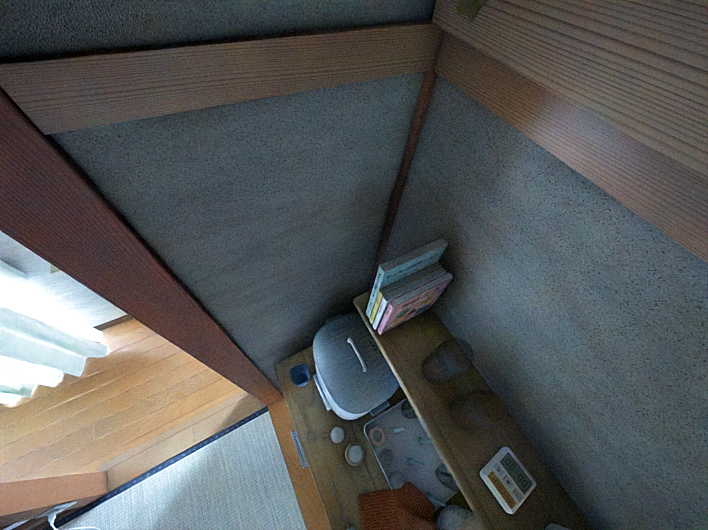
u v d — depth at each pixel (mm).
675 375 302
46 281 1408
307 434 930
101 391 1657
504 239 437
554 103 302
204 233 471
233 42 286
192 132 342
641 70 215
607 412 387
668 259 273
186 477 1467
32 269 1327
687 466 322
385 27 349
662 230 261
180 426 1587
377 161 544
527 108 328
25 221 314
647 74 213
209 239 486
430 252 509
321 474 876
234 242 521
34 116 256
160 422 1594
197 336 684
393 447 929
